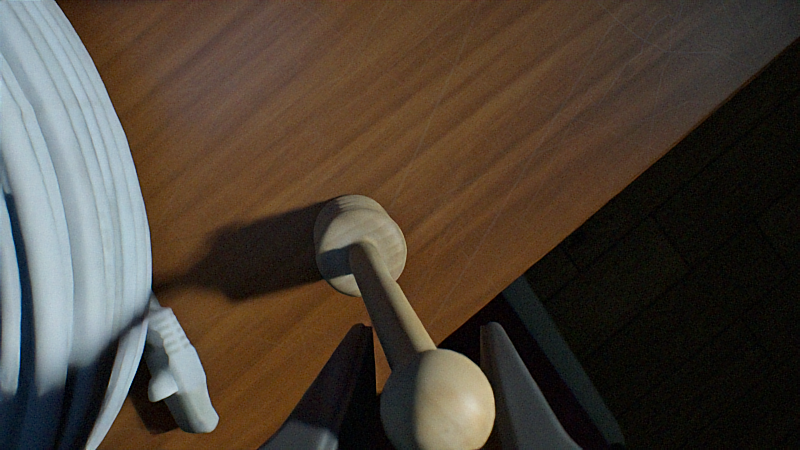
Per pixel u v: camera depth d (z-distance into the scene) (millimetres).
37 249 108
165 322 164
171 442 180
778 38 180
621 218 983
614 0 172
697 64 178
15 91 111
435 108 172
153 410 177
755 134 984
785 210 1014
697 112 181
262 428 182
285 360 179
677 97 179
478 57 171
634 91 177
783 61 968
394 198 175
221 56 163
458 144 174
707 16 176
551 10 171
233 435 181
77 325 119
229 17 161
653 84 178
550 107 175
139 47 160
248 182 169
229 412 180
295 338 178
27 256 109
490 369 84
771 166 997
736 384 1060
